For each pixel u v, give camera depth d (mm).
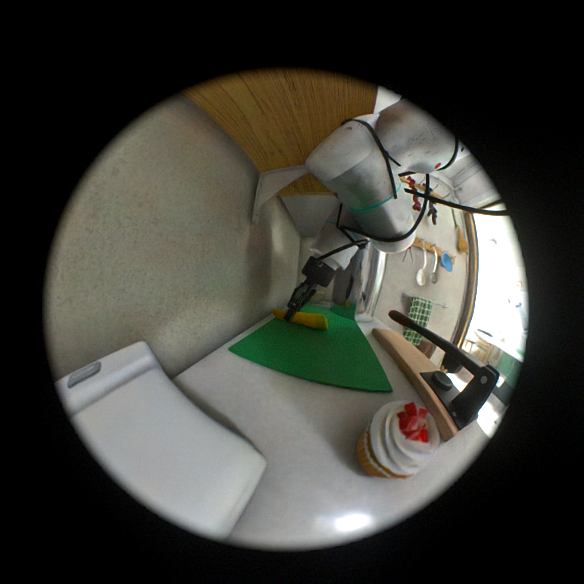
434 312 470
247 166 131
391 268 559
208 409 74
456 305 342
